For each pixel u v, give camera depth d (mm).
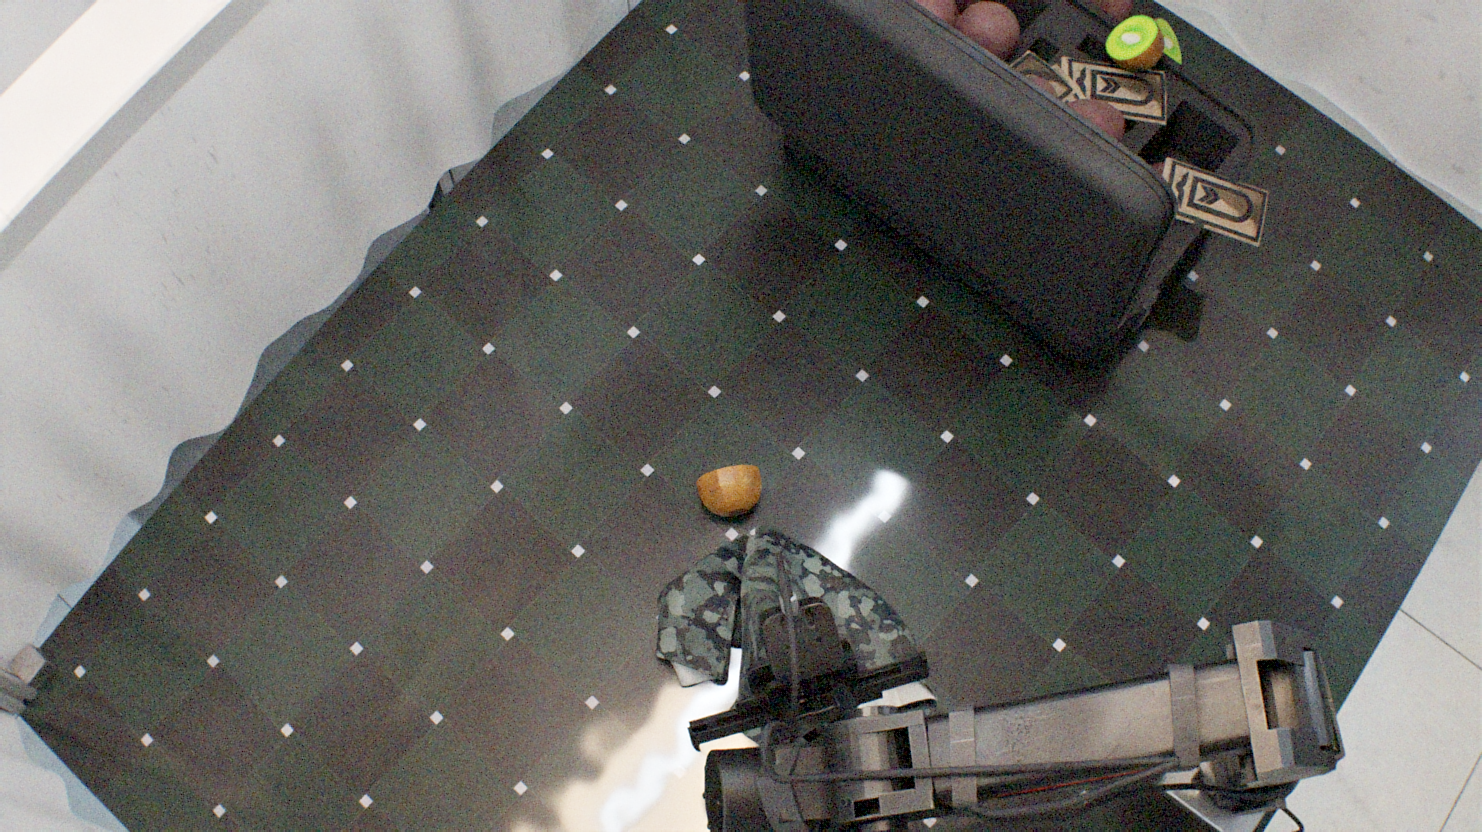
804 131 1279
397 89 1254
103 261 1036
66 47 374
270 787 1215
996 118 1021
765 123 1448
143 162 1035
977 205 1156
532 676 1254
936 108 1072
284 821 1205
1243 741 794
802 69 1178
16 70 845
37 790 1143
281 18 1068
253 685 1247
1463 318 1383
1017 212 1116
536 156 1434
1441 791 2008
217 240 1180
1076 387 1352
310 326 1697
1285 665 848
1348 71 1417
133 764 1218
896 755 862
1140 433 1336
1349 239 1412
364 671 1253
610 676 1255
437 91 1310
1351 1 1336
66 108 367
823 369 1356
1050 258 1139
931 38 1032
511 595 1279
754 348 1363
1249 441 1334
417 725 1237
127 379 1187
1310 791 2012
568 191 1420
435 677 1252
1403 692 2063
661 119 1449
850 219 1411
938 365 1358
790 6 1100
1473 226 1422
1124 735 817
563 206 1414
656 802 1217
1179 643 1267
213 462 1319
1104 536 1301
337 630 1266
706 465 1322
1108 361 1361
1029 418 1341
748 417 1339
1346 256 1405
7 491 1092
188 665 1252
